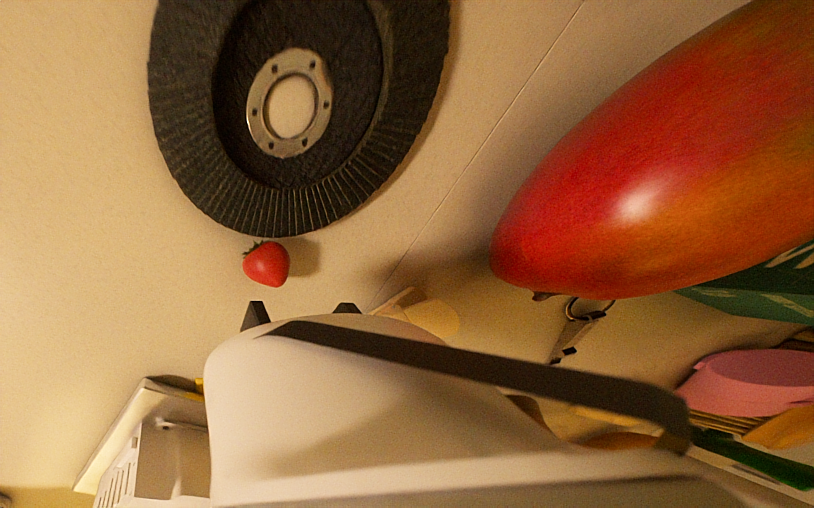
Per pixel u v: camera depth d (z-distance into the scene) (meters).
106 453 0.231
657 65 0.091
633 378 0.267
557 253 0.116
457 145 0.125
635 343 0.232
